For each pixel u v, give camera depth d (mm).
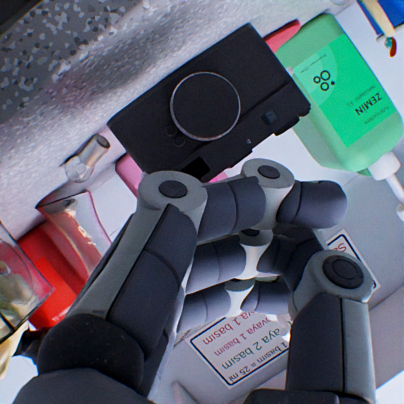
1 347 432
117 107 254
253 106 278
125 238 111
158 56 207
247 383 844
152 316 91
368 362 118
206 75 265
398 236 793
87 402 64
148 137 271
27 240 558
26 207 357
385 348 680
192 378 839
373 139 540
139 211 120
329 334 123
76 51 134
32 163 227
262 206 140
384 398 862
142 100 268
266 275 801
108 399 65
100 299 89
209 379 840
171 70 261
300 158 763
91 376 69
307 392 53
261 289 182
